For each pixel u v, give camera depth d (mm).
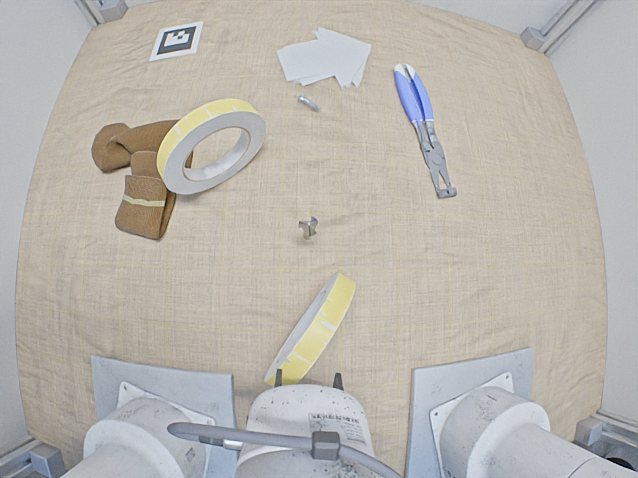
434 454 278
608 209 358
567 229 365
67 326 269
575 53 370
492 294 332
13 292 259
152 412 224
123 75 338
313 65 361
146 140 289
